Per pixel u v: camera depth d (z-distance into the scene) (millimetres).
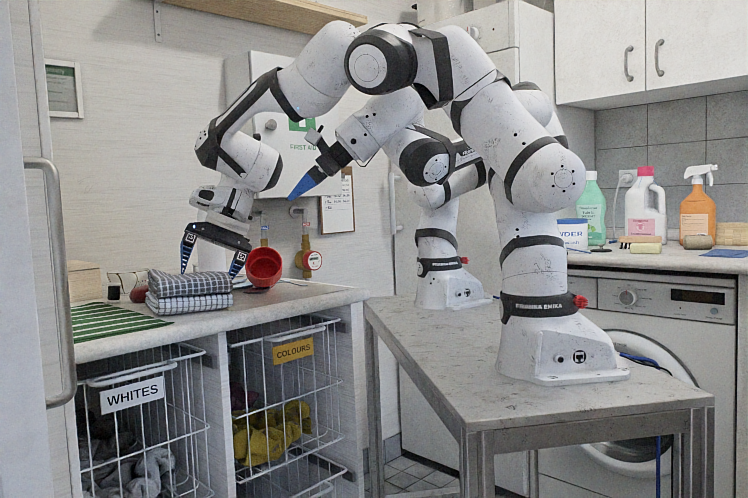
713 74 1695
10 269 499
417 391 2314
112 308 1182
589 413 819
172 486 1149
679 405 841
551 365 943
